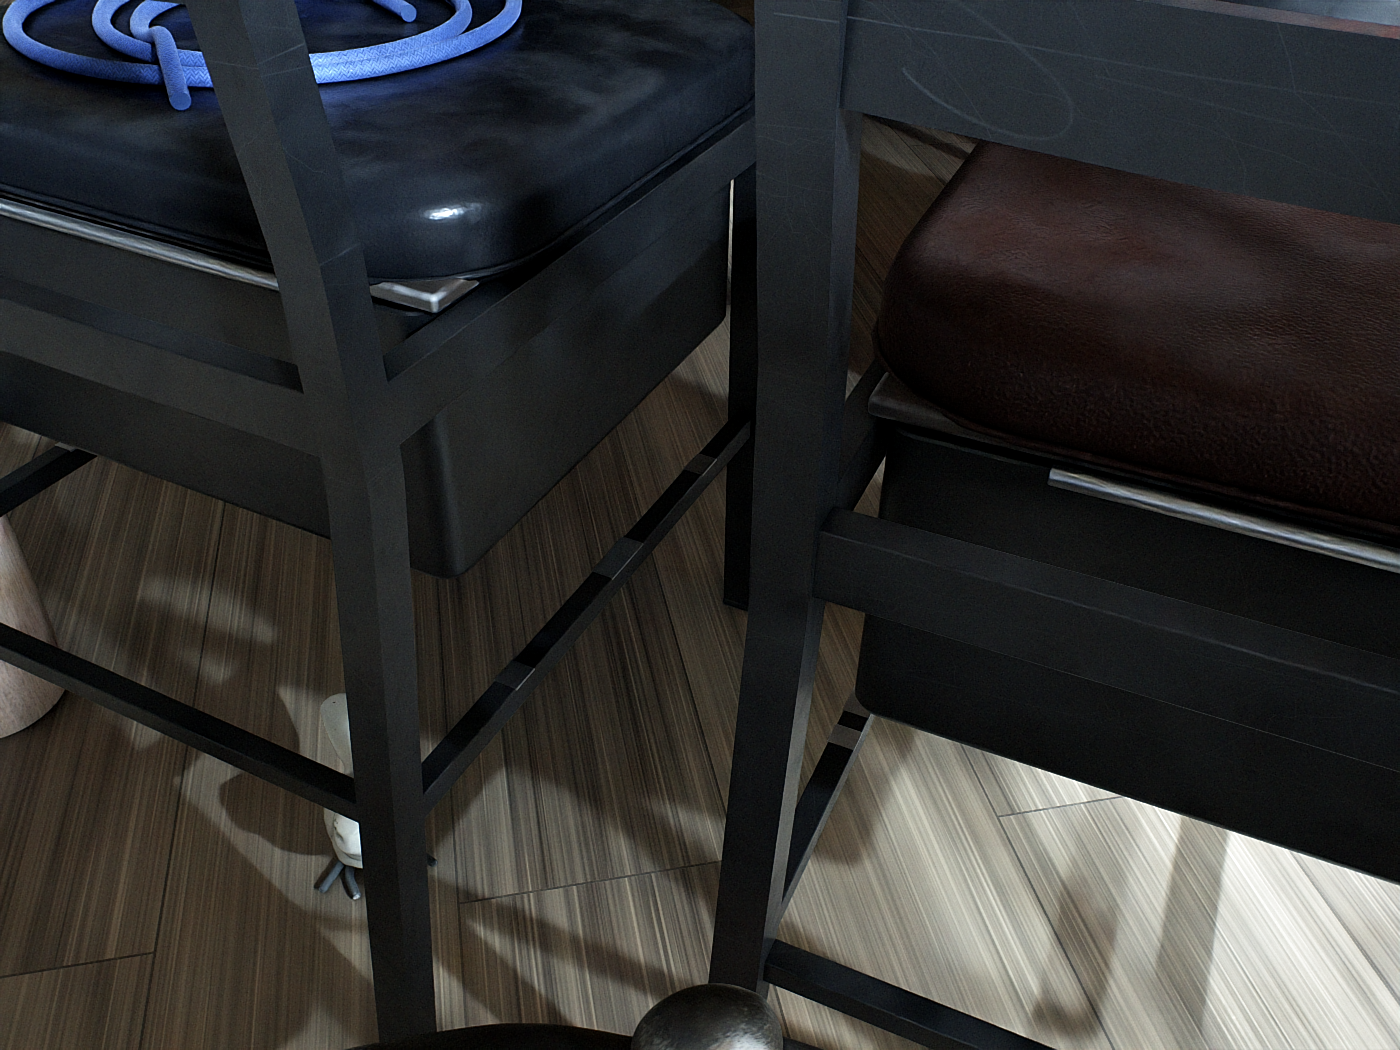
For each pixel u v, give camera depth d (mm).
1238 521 416
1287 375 403
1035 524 459
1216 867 808
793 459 395
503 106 585
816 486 398
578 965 743
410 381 497
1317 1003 732
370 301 455
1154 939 765
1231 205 512
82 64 601
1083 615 389
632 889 786
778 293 357
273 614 986
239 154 405
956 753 883
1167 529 437
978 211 500
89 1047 696
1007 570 400
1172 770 496
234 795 840
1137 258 468
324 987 728
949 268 459
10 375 692
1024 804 847
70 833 813
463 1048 446
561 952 750
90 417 679
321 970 737
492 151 542
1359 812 470
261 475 636
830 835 823
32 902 770
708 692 926
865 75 304
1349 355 411
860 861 807
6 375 694
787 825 503
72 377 665
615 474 1148
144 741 877
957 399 448
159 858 798
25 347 547
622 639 971
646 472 1152
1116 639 389
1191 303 438
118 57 635
